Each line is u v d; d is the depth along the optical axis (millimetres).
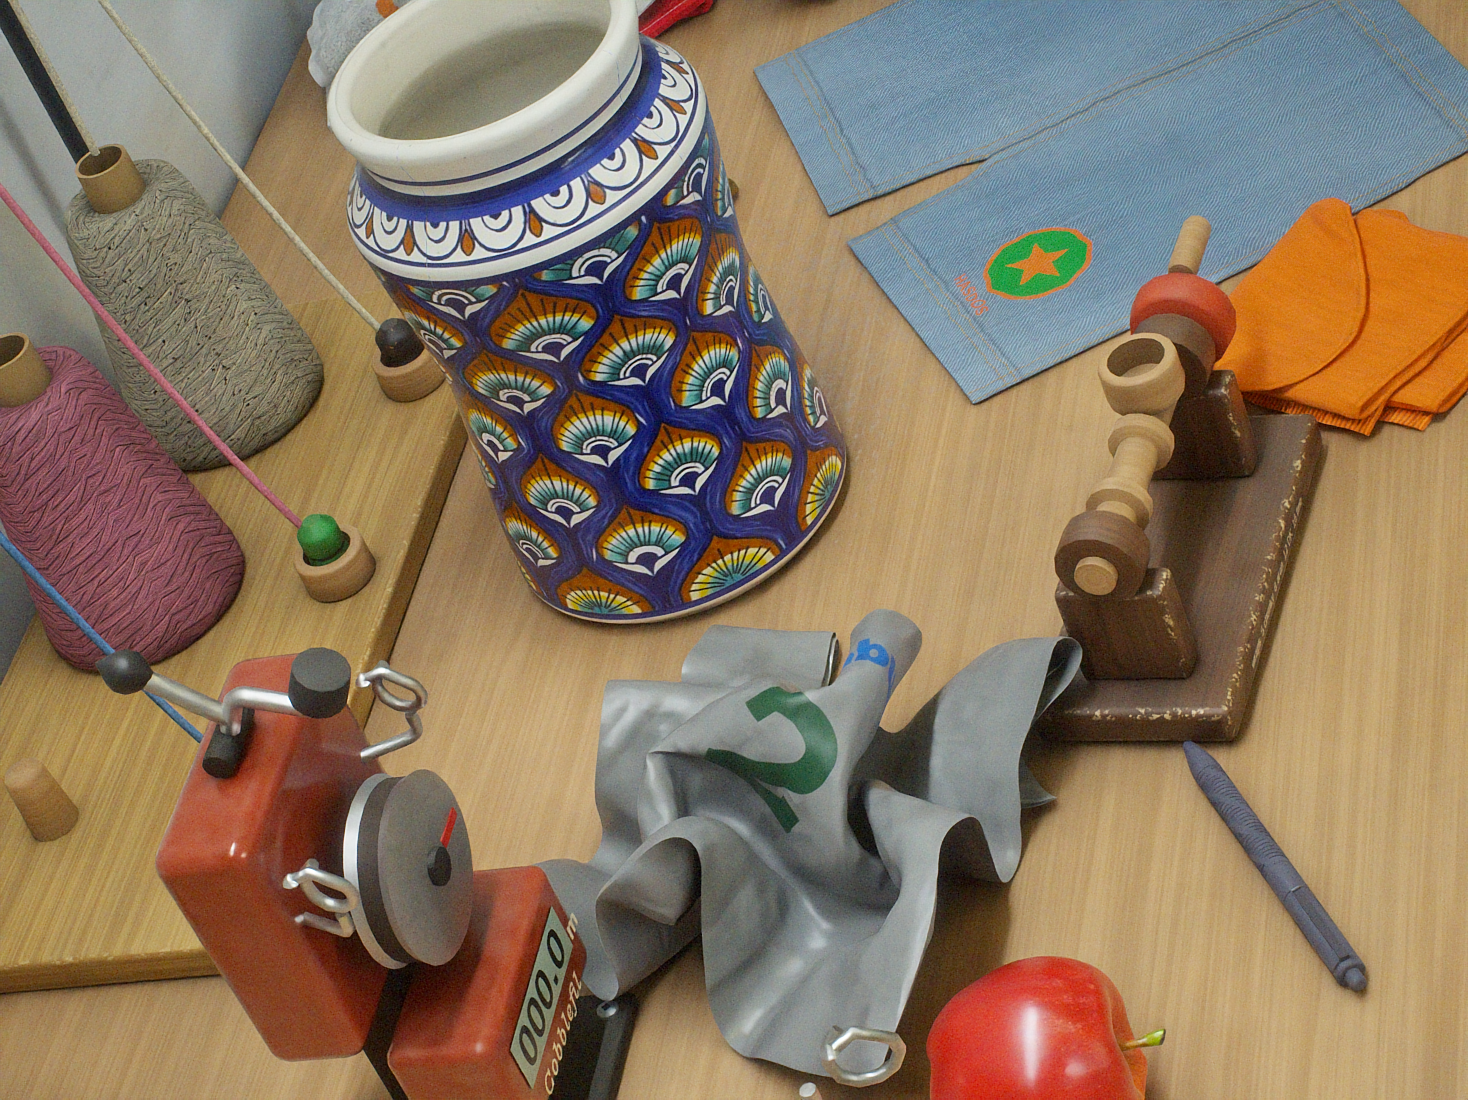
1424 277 1425
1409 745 1258
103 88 1735
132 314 1570
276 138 1867
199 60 1833
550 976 1226
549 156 1317
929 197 1620
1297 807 1254
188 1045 1356
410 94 1401
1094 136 1606
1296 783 1263
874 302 1572
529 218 1319
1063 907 1256
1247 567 1328
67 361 1474
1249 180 1542
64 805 1447
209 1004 1369
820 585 1436
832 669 1391
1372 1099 1145
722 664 1369
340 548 1504
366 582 1509
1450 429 1379
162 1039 1363
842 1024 1198
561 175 1319
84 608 1499
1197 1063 1181
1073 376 1484
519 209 1319
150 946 1379
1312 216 1460
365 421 1605
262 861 1126
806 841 1252
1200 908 1233
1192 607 1321
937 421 1492
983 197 1599
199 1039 1356
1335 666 1301
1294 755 1274
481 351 1363
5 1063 1383
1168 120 1597
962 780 1292
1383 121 1542
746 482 1417
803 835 1251
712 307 1382
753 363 1409
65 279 1679
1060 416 1467
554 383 1369
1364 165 1522
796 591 1439
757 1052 1237
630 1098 1256
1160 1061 1187
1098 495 1282
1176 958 1219
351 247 1758
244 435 1604
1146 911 1241
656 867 1238
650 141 1333
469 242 1325
